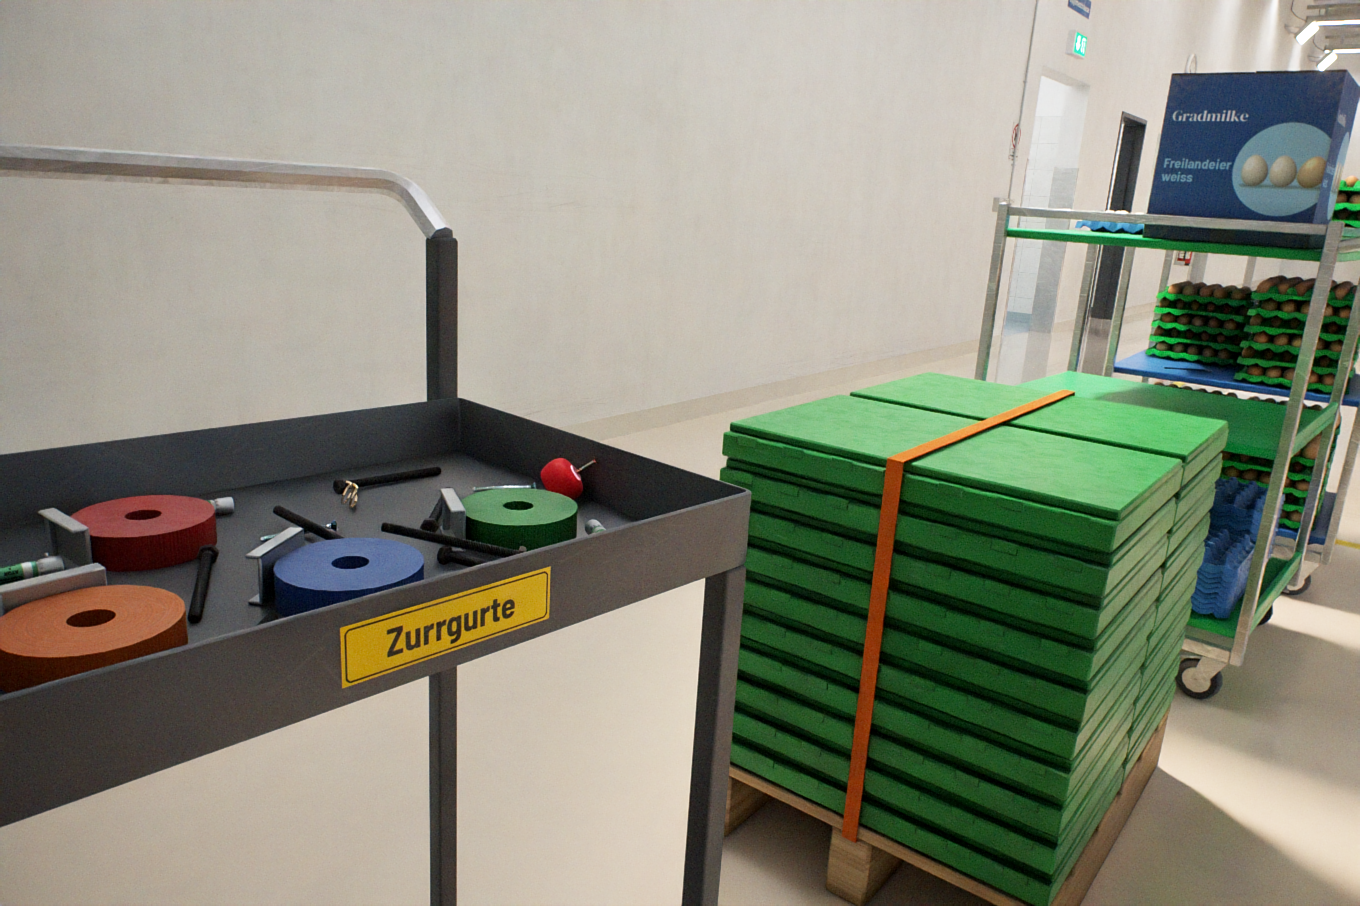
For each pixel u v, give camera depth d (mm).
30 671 498
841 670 1482
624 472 839
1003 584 1296
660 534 676
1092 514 1229
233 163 866
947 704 1381
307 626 493
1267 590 2361
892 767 1470
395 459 960
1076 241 2281
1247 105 2030
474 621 571
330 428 903
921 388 1939
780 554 1524
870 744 1469
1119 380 2862
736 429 1544
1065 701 1274
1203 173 2101
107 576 656
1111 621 1313
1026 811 1332
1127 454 1499
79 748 426
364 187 958
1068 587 1244
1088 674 1249
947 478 1339
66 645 509
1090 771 1410
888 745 1450
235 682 472
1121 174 10440
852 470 1411
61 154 770
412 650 544
